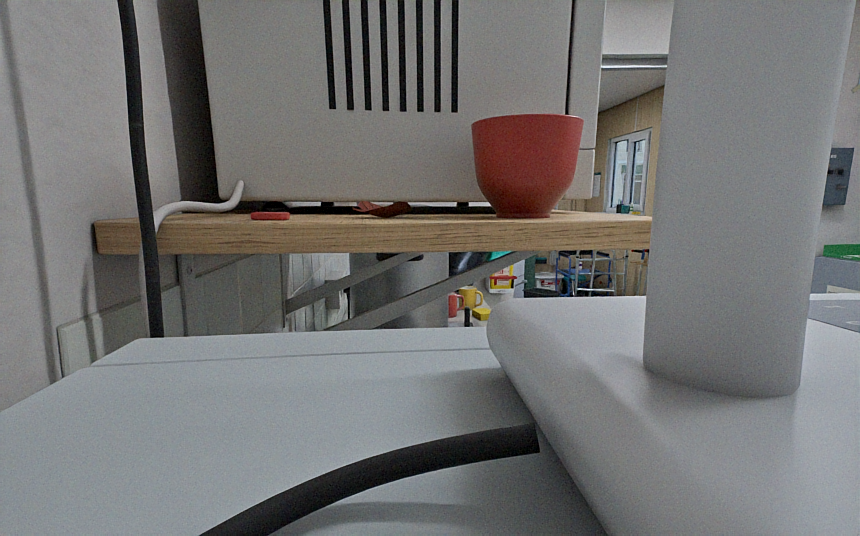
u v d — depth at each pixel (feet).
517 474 0.453
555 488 0.433
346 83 1.452
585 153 1.559
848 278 8.153
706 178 0.348
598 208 20.421
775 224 0.338
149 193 0.923
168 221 1.065
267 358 0.772
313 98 1.451
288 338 0.878
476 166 1.303
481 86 1.494
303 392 0.638
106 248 1.059
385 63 1.455
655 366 0.397
